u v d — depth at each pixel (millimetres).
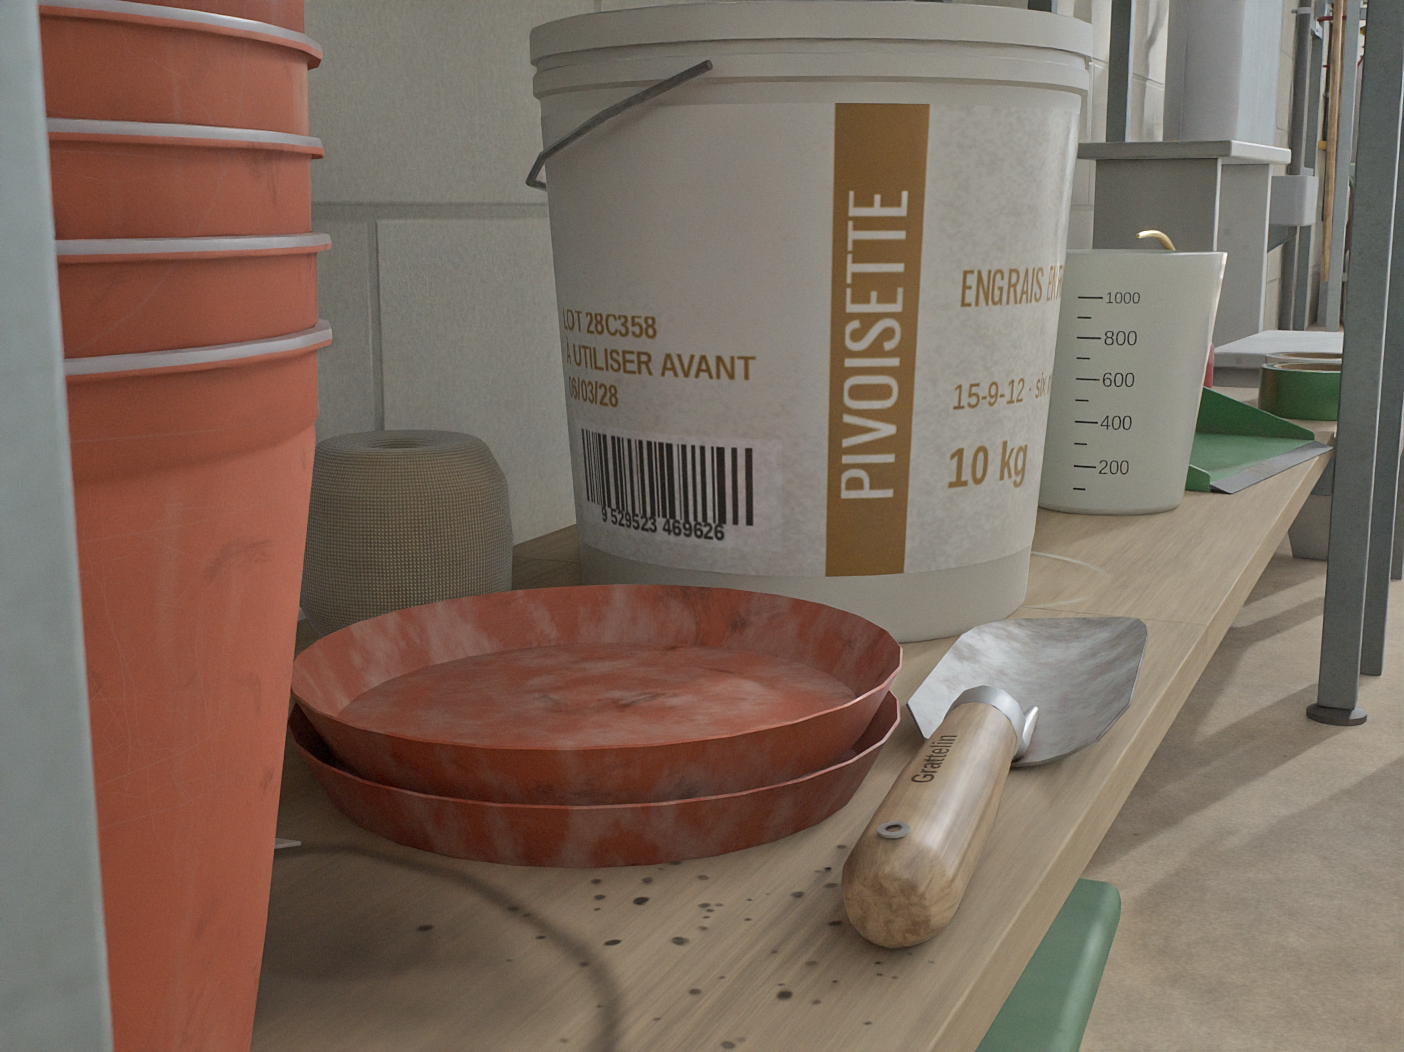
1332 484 1361
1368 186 1310
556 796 463
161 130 262
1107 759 562
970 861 425
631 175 678
